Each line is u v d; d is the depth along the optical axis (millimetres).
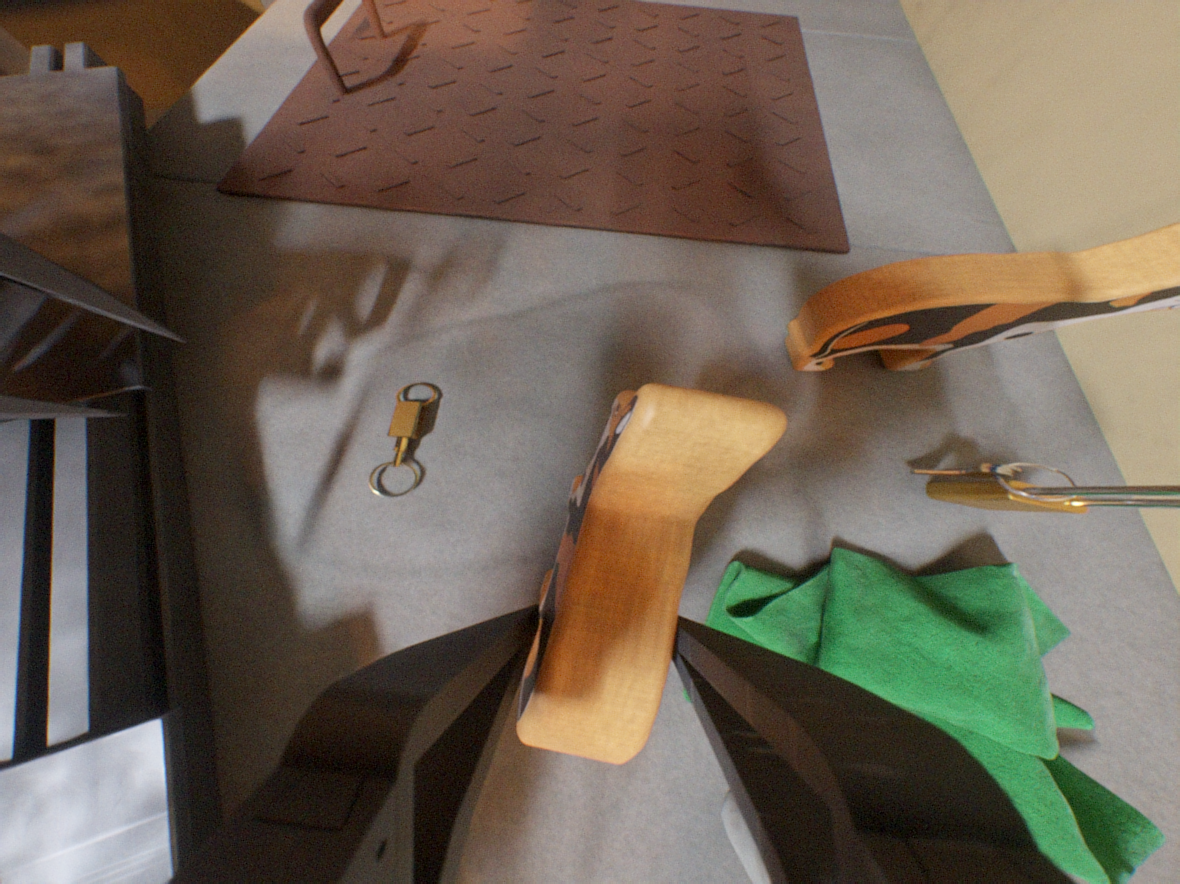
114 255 173
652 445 76
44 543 133
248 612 157
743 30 365
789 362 219
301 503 176
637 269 243
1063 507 154
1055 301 136
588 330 222
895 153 304
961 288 135
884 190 285
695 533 177
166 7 1046
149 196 243
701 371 214
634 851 133
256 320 215
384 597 161
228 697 145
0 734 108
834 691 53
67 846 96
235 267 230
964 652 131
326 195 250
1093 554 181
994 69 313
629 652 84
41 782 100
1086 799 128
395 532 172
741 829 127
